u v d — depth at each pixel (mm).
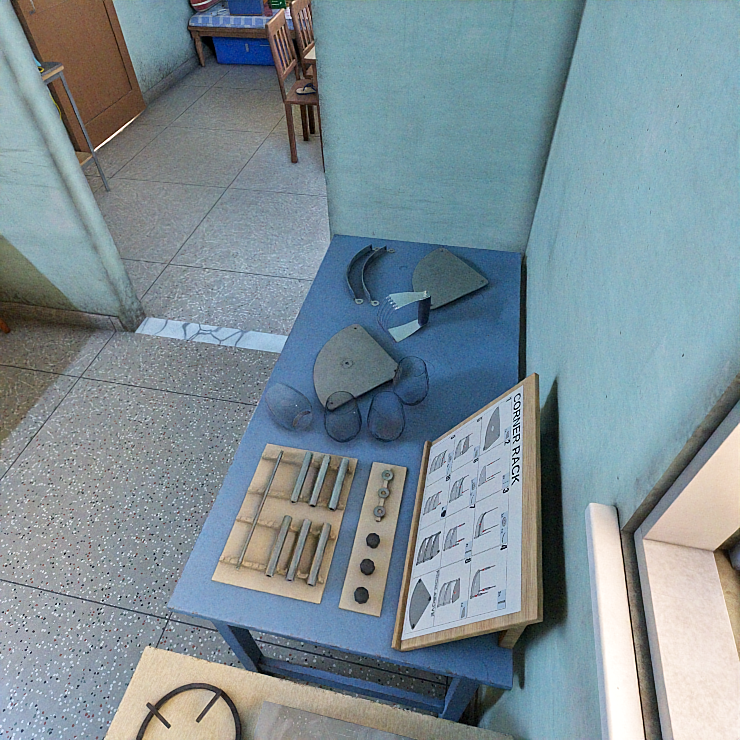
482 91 1498
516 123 1540
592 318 799
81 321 2656
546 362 1130
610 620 496
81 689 1567
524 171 1638
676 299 501
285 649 1628
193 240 3196
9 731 1500
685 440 440
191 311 2741
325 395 1320
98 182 3731
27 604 1740
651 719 443
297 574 1009
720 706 430
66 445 2177
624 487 565
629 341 617
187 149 4061
